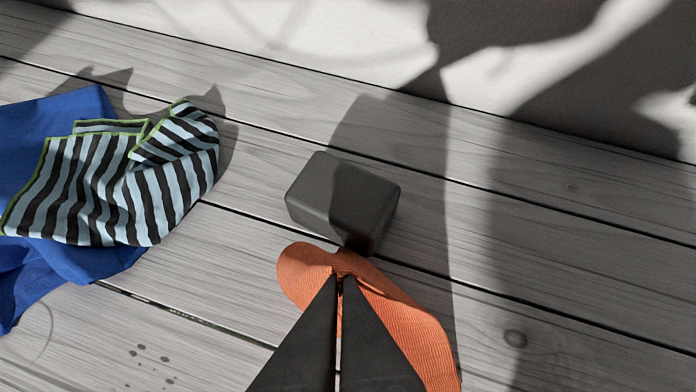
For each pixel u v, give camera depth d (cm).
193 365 33.3
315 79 50.4
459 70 43.9
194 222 40.1
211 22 50.2
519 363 33.5
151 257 38.2
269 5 44.7
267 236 39.3
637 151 45.5
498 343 34.3
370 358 11.8
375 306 35.6
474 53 41.3
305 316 15.3
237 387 32.5
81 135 43.7
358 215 34.4
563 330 34.9
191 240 39.1
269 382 11.0
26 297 35.8
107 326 34.8
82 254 35.5
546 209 41.0
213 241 39.0
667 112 39.7
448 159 44.2
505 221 40.3
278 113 47.5
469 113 47.6
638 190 42.2
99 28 55.4
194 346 34.1
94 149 42.7
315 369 11.5
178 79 50.4
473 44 40.4
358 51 46.4
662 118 40.5
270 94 49.1
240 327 34.9
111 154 42.9
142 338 34.4
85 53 52.8
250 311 35.6
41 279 36.5
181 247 38.7
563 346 34.2
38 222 35.6
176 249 38.6
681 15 31.5
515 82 42.8
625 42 35.0
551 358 33.7
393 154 44.5
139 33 54.9
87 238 36.1
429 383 32.4
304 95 49.0
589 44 36.3
